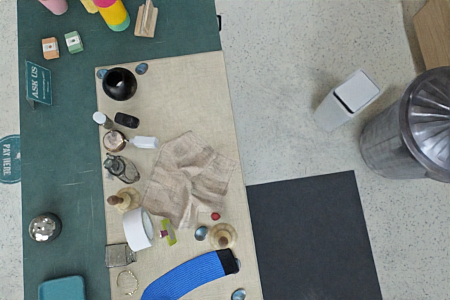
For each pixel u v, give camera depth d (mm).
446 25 1663
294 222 1795
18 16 1048
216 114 983
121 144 937
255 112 1922
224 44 2006
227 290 887
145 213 891
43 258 905
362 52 1995
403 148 1404
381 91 1577
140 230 814
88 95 997
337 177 1843
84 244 912
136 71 1002
